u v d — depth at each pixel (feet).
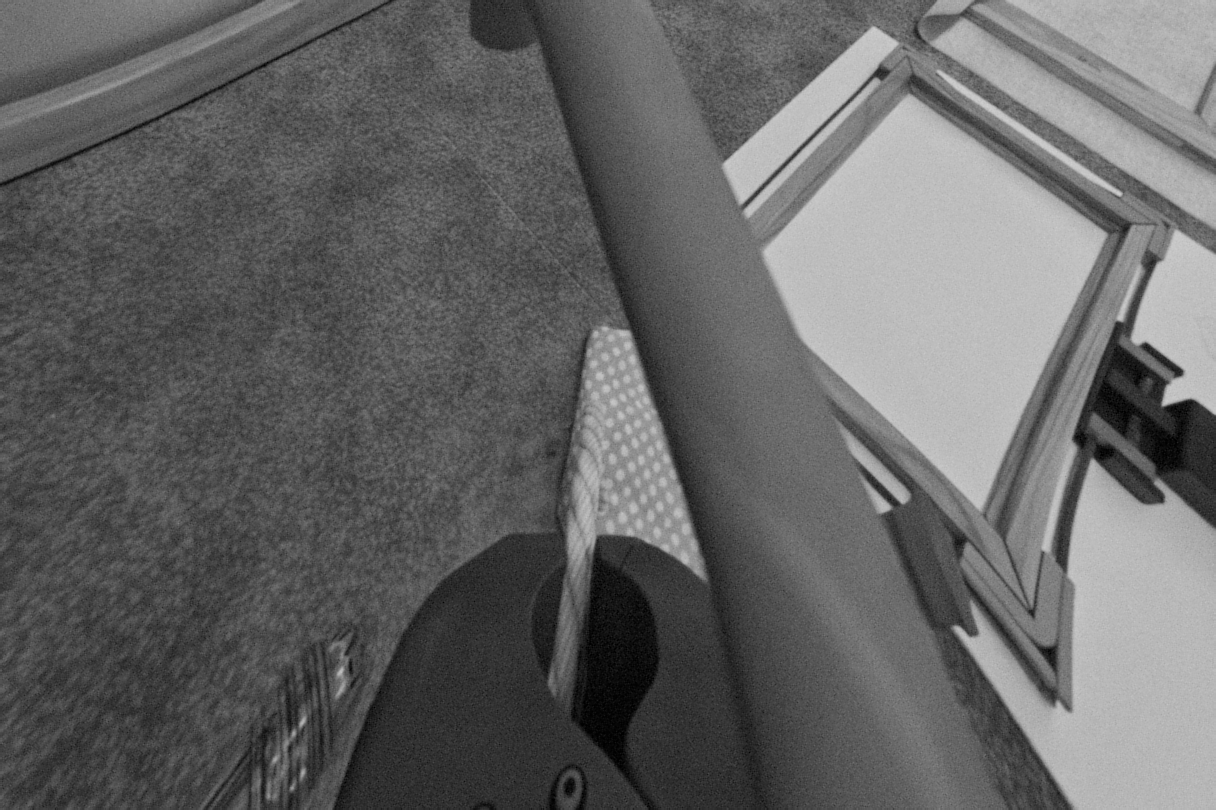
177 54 1.708
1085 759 1.205
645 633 0.472
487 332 1.483
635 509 1.239
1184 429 1.422
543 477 1.306
